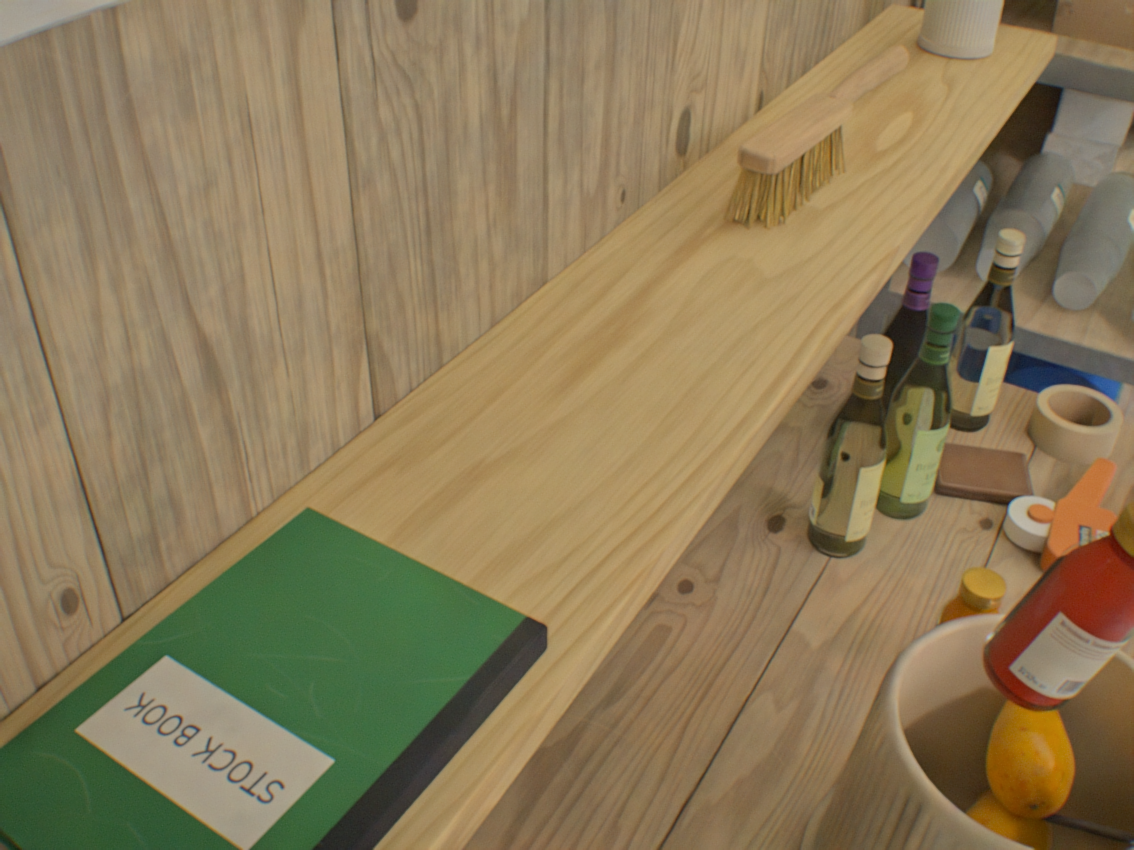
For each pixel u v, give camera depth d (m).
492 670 0.503
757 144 0.866
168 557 0.561
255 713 0.482
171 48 0.466
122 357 0.495
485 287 0.747
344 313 0.623
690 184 0.957
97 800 0.445
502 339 0.756
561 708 0.530
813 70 1.186
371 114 0.590
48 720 0.476
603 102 0.810
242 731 0.474
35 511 0.479
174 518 0.556
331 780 0.456
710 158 1.001
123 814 0.441
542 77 0.727
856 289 0.817
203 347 0.536
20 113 0.414
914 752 0.960
